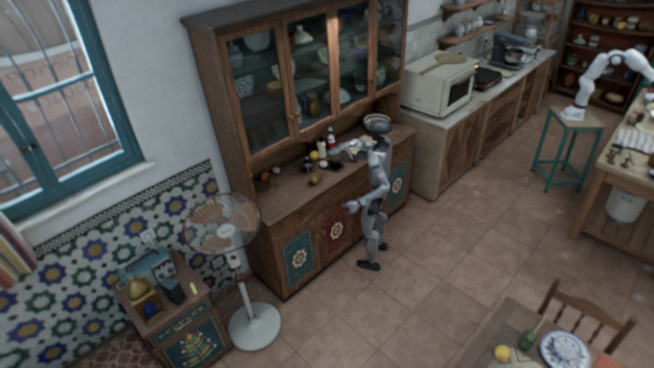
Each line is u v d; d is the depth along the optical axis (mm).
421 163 3625
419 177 3732
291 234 2569
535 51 4508
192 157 2299
